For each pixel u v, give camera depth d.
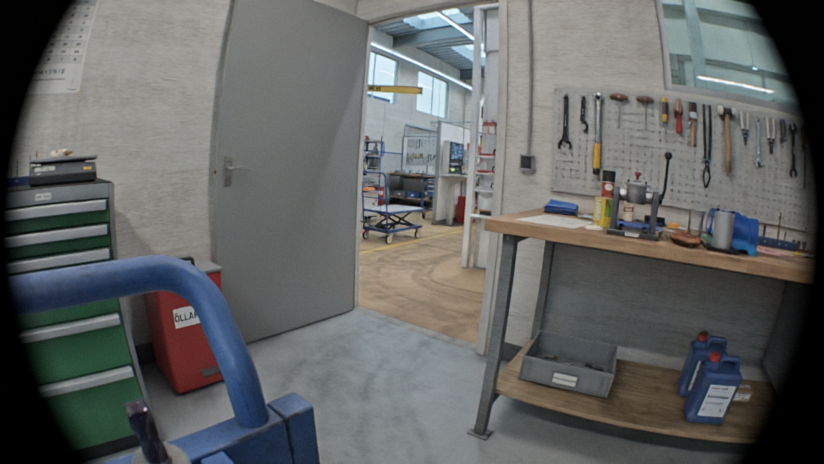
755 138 1.062
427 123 11.753
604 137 1.551
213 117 1.703
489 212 3.840
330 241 2.394
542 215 1.383
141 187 1.423
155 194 1.496
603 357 1.456
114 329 0.862
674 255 0.834
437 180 6.914
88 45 0.994
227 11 1.594
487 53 3.731
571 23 1.562
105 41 1.067
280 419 0.234
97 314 0.808
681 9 2.488
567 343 1.552
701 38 2.111
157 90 1.393
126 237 1.381
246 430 0.213
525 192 1.844
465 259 4.031
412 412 1.487
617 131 1.508
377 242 5.153
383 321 2.495
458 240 5.646
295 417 0.244
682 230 1.249
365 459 1.158
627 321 1.567
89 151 1.147
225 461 0.178
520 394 1.289
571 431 1.301
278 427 0.230
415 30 9.169
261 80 1.787
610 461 1.062
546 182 1.772
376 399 1.572
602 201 1.136
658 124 1.378
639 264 1.520
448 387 1.707
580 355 1.519
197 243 1.739
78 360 0.730
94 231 0.772
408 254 4.545
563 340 1.562
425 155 10.372
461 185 7.732
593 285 1.669
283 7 1.772
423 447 1.250
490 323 2.028
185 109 1.554
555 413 1.450
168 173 1.542
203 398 1.346
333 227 2.399
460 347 2.156
